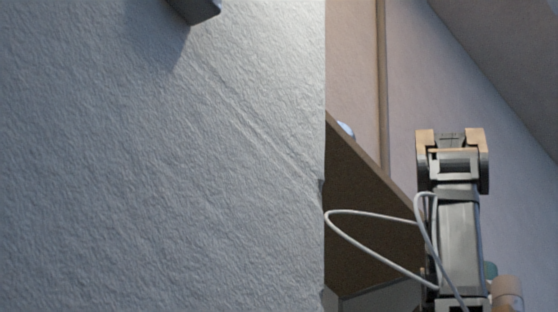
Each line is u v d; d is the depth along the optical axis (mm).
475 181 1769
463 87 3695
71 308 1212
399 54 3388
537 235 3805
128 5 1457
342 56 3098
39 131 1257
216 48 1587
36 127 1255
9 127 1222
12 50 1263
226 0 1647
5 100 1230
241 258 1482
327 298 2665
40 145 1251
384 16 3323
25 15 1297
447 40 3710
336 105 2986
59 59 1320
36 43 1297
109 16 1419
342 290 2685
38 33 1305
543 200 3946
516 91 3925
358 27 3228
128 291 1291
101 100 1357
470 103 3700
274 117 1652
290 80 1720
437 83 3542
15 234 1182
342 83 3050
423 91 3442
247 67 1636
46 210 1228
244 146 1567
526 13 3699
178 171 1433
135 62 1432
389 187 2449
